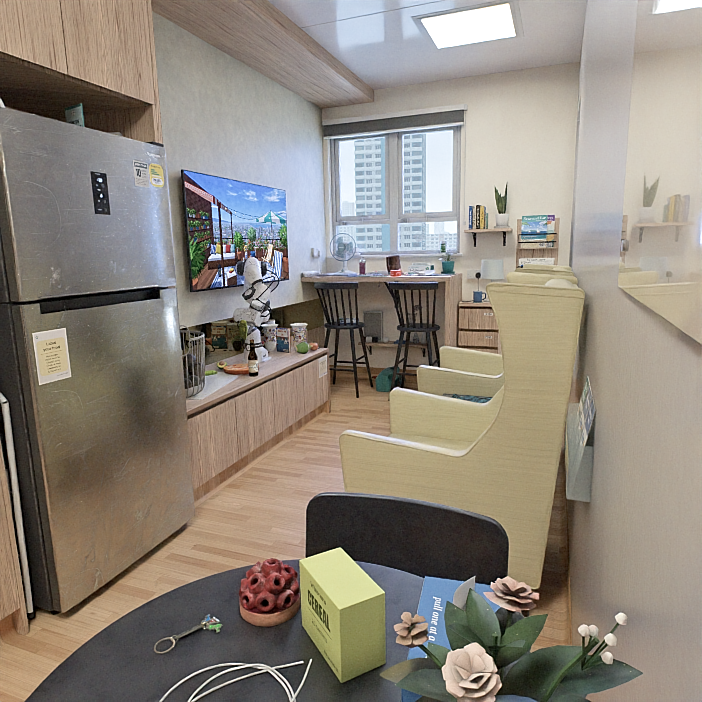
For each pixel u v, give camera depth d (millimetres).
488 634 440
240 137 3898
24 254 1706
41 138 1739
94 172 1938
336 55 4069
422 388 3088
